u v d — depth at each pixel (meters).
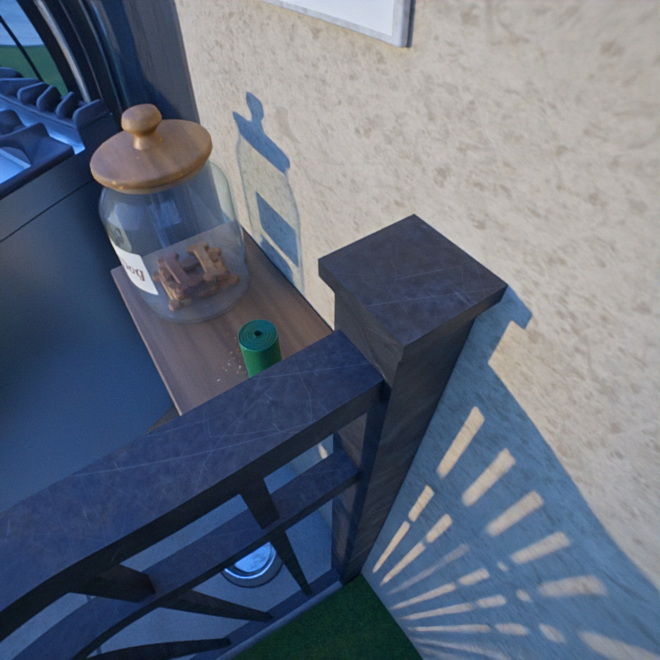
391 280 0.190
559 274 0.160
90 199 0.701
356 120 0.225
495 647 0.422
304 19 0.217
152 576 0.294
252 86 0.311
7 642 0.965
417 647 0.871
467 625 0.473
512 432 0.234
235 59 0.312
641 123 0.110
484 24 0.134
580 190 0.135
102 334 0.864
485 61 0.141
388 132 0.208
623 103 0.111
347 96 0.221
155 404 1.124
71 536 0.167
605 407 0.167
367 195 0.250
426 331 0.171
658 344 0.133
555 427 0.201
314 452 0.793
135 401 1.050
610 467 0.177
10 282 0.641
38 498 0.177
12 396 0.735
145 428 1.136
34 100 0.698
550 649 0.311
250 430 0.197
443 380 0.254
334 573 0.946
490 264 0.191
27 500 0.176
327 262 0.198
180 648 0.558
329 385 0.211
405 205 0.223
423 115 0.182
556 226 0.152
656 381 0.140
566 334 0.170
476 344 0.226
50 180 0.621
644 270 0.127
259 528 0.317
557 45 0.118
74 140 0.649
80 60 1.445
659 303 0.127
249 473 0.196
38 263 0.671
